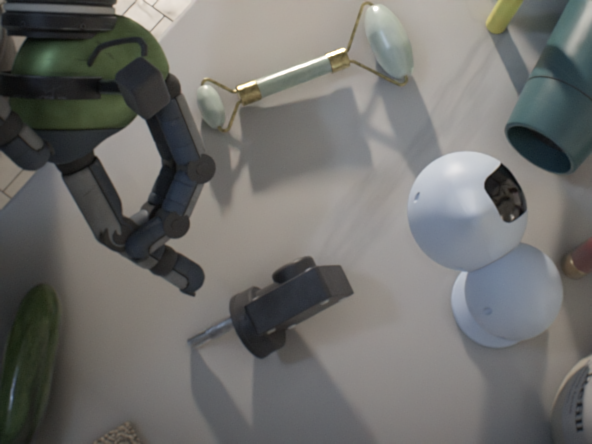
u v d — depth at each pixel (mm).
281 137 713
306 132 717
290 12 751
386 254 690
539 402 666
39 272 656
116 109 557
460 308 676
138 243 577
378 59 730
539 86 687
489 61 758
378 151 718
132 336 648
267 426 638
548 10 781
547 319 623
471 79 750
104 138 565
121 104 559
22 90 536
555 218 717
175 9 1672
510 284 617
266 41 740
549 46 710
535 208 718
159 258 593
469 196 611
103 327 648
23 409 597
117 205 579
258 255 679
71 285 655
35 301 621
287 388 648
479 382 666
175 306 659
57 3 540
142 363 642
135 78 507
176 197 588
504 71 756
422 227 625
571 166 680
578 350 683
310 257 642
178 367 644
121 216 579
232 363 650
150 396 636
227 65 728
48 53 543
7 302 646
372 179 710
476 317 633
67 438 620
